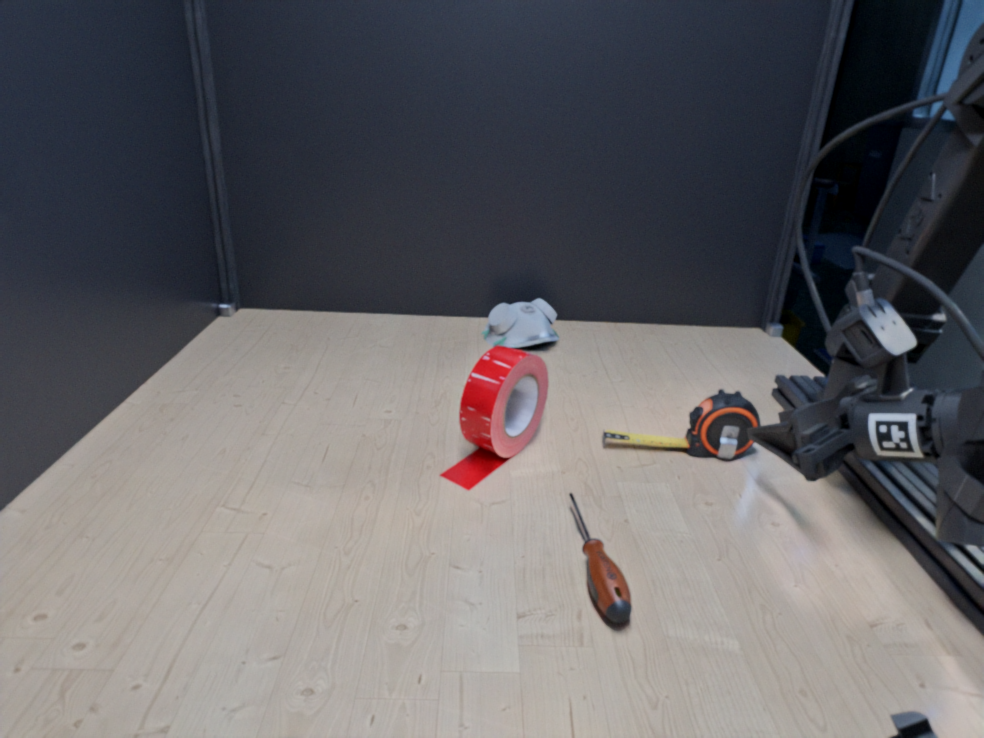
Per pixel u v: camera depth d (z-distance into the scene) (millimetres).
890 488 590
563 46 889
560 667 431
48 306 602
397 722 390
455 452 670
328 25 875
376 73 899
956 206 530
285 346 903
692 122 931
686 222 988
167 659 423
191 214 891
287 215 976
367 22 874
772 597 500
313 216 977
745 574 522
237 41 881
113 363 713
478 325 1013
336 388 792
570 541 549
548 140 938
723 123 932
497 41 885
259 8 865
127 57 719
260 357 865
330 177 954
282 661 426
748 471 662
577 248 1002
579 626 464
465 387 626
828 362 3010
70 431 641
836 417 546
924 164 2111
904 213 2203
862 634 470
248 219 977
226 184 956
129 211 734
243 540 532
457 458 660
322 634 447
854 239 5299
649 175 960
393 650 438
